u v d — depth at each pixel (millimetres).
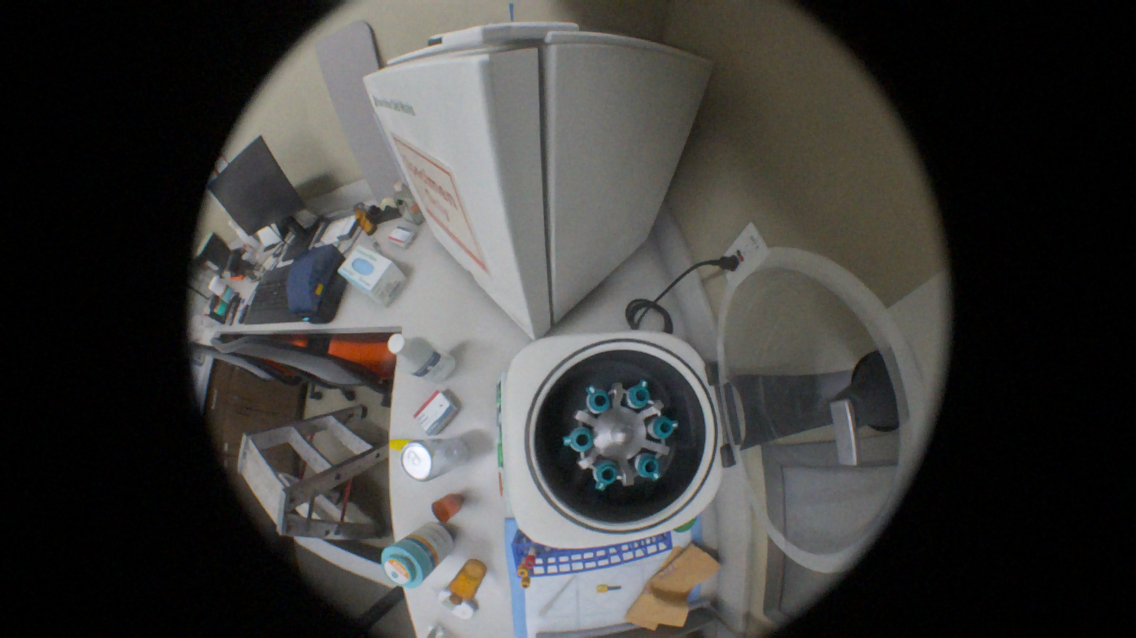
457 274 584
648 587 263
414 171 318
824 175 167
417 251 617
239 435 429
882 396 51
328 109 379
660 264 630
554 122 155
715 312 448
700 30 258
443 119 146
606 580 284
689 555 287
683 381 364
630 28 368
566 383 437
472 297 556
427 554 224
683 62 186
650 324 546
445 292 558
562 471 363
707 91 328
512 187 178
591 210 301
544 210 244
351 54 262
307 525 332
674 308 569
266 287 502
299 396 1033
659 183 421
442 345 496
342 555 506
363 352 804
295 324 479
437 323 520
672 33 344
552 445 384
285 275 559
